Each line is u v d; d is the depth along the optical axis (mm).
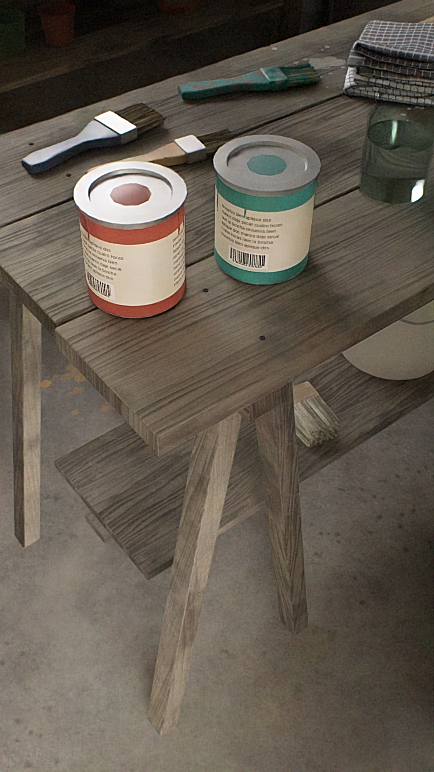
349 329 928
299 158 938
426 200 1105
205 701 1456
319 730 1424
